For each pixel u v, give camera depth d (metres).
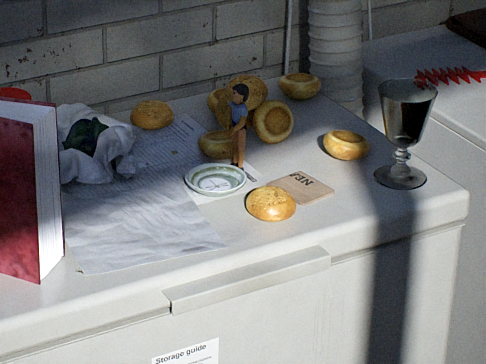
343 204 1.947
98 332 1.761
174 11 2.319
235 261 1.816
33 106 1.701
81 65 2.274
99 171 2.015
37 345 1.711
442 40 2.532
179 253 1.817
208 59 2.399
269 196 1.895
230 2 2.368
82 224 1.890
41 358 1.726
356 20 2.321
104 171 2.023
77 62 2.267
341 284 1.941
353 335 2.001
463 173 2.214
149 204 1.943
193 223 1.893
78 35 2.245
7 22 2.170
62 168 1.991
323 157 2.085
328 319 1.959
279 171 2.042
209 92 2.313
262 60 2.459
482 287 2.237
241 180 1.978
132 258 1.806
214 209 1.934
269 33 2.441
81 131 2.092
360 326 2.000
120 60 2.308
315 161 2.073
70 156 1.982
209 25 2.368
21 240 1.732
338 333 1.983
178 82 2.388
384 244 1.967
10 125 1.658
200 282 1.786
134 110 2.181
